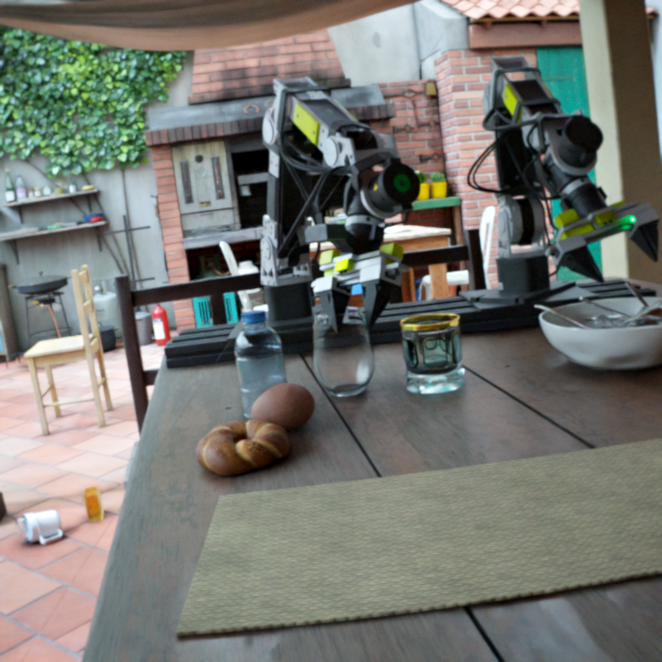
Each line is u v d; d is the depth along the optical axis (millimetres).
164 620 522
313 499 706
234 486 773
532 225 1388
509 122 1268
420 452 808
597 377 996
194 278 6905
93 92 6496
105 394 4316
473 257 2240
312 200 1222
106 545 2513
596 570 509
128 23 2478
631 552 525
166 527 687
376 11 2545
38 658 1839
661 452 700
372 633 479
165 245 6123
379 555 579
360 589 531
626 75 2555
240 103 6190
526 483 678
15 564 2423
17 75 6341
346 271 1082
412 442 842
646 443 729
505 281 1447
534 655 431
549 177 1161
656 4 6183
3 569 2383
